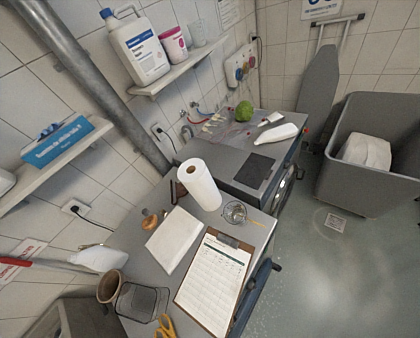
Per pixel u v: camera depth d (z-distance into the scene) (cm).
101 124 60.9
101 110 76.9
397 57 110.5
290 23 132.8
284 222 158.9
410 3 91.2
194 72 112.2
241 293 55.1
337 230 140.8
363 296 111.0
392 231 128.0
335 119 169.1
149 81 73.2
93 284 106.1
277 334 112.8
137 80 73.5
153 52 69.2
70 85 65.2
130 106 86.8
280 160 82.4
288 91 177.6
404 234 124.4
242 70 136.5
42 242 75.4
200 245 67.4
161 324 53.4
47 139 50.9
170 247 70.0
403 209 134.6
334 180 117.9
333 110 163.7
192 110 123.0
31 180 49.4
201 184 58.6
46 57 57.4
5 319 73.4
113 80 76.5
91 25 63.7
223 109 131.6
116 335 93.7
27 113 58.5
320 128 166.8
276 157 84.4
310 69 139.5
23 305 77.6
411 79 114.0
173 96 105.6
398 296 105.6
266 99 202.3
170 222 78.0
